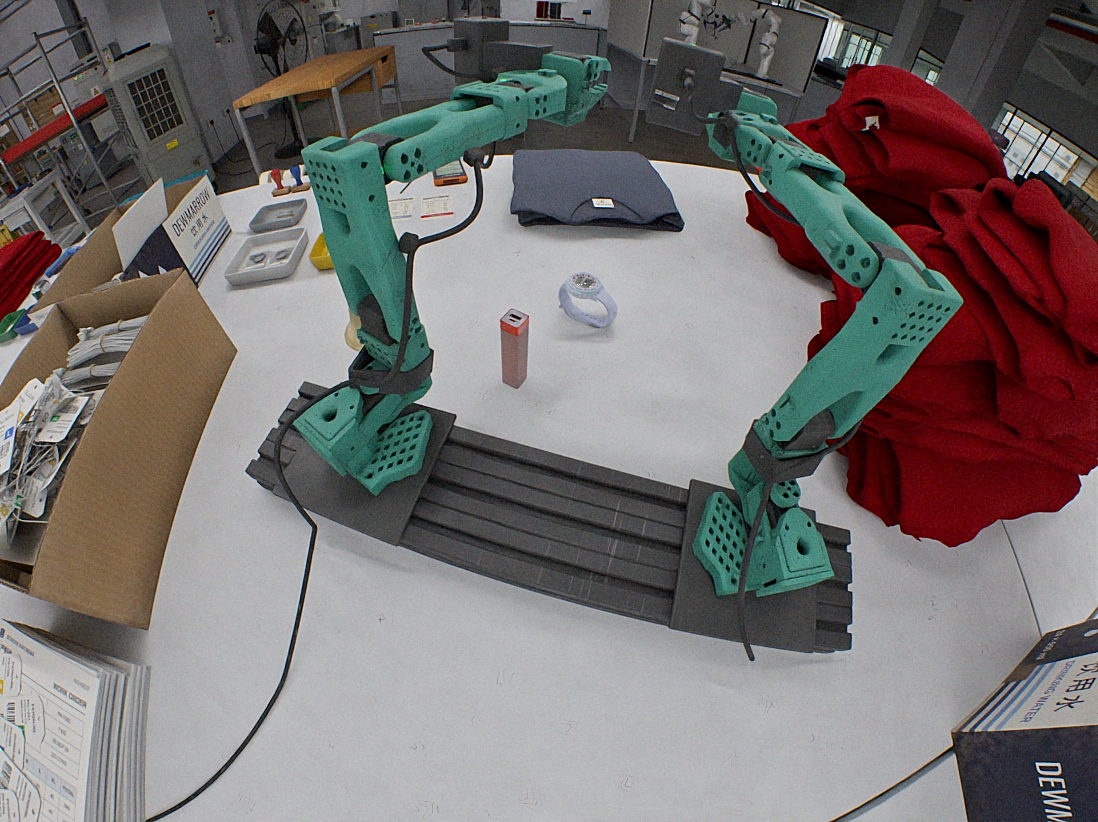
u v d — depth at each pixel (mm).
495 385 466
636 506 346
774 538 257
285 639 302
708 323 540
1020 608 290
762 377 489
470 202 709
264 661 288
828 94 3563
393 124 221
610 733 274
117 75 1468
